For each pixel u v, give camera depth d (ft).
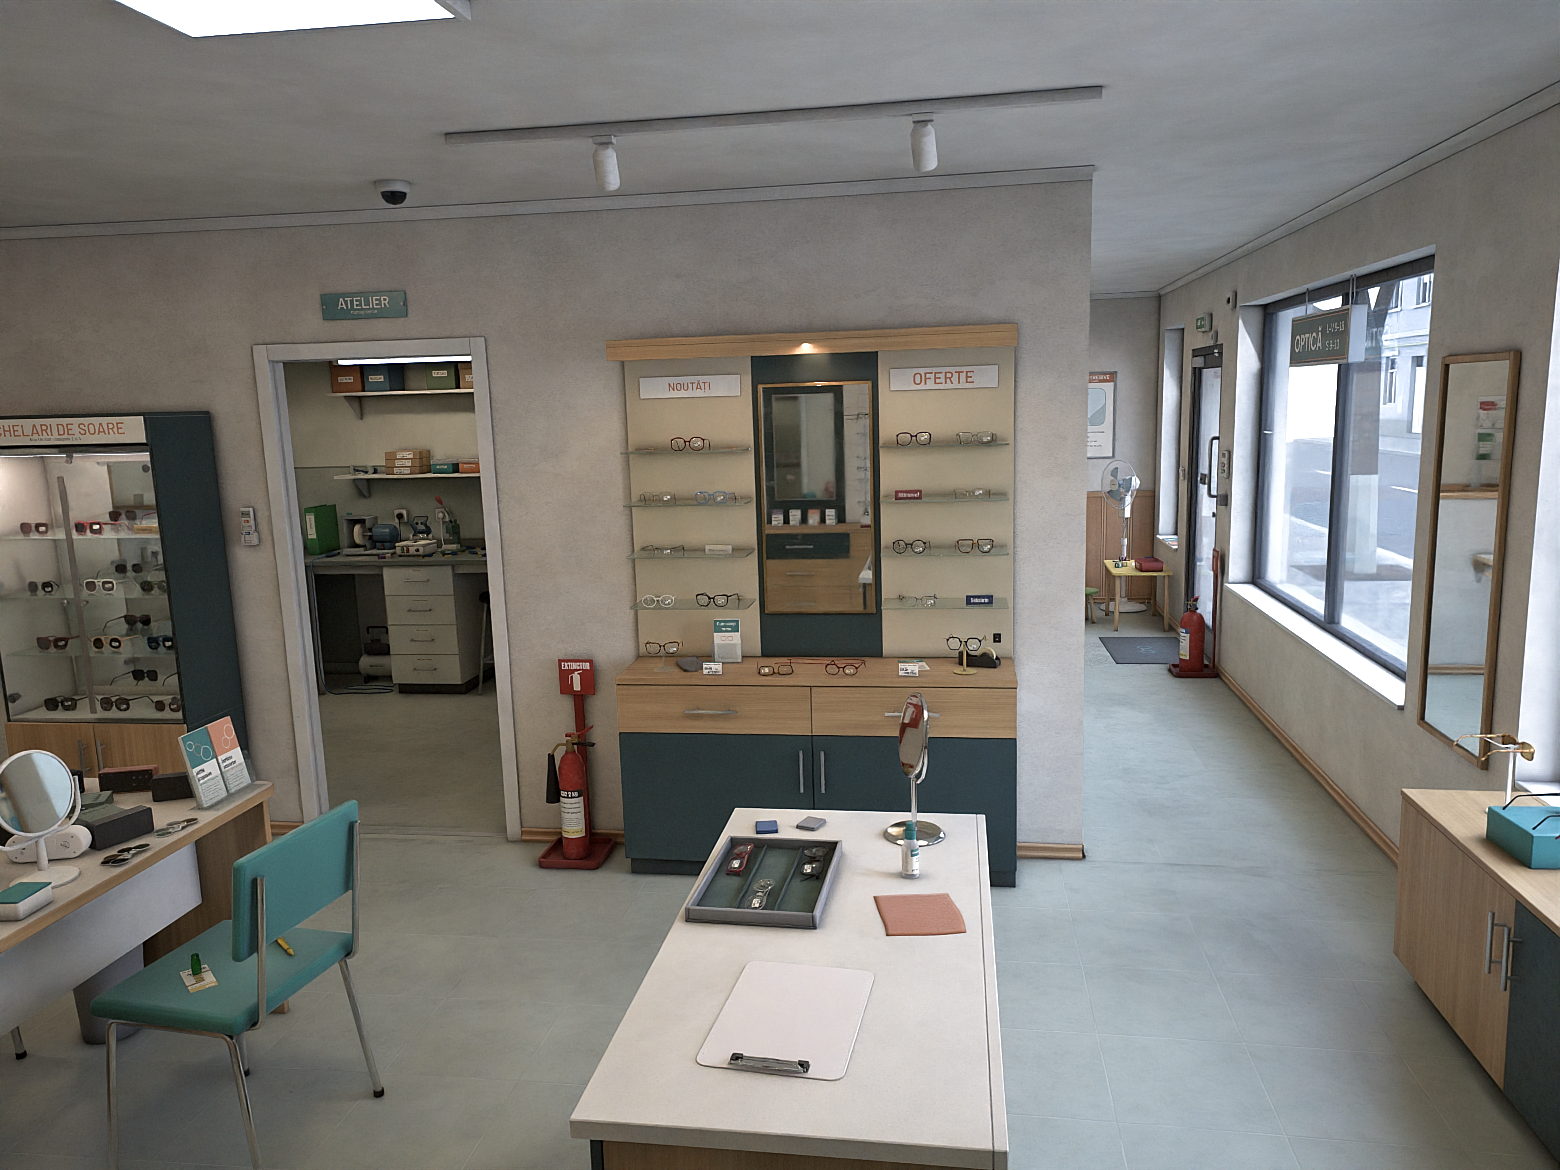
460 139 10.650
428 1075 10.381
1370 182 14.908
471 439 24.954
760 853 8.003
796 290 13.997
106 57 8.256
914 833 7.523
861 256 13.808
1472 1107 9.532
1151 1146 9.115
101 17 7.443
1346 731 16.111
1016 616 14.268
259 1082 10.387
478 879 14.617
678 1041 5.732
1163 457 30.451
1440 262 13.001
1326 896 13.423
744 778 13.946
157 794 10.756
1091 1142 9.178
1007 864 13.613
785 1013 5.941
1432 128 11.968
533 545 15.103
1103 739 19.624
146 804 10.710
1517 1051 8.997
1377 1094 9.719
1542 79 10.203
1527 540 11.044
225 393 15.408
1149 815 16.083
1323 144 12.517
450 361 23.927
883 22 7.891
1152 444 31.219
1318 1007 11.065
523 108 9.849
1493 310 11.736
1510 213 11.401
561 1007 11.451
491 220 14.438
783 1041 5.685
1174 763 18.270
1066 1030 10.766
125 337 15.490
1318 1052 10.331
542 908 13.709
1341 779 16.338
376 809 17.321
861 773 13.702
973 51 8.625
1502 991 9.218
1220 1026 10.774
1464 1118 9.394
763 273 14.024
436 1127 9.635
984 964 6.408
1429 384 13.281
